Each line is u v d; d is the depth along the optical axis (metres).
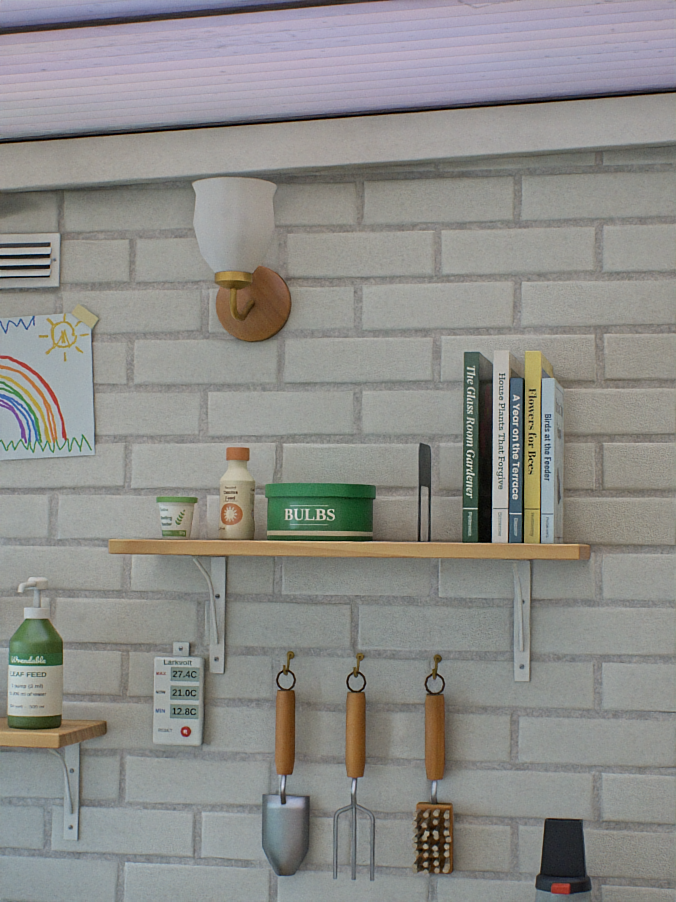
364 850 2.439
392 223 2.482
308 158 2.480
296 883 2.457
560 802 2.388
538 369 2.231
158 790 2.505
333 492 2.320
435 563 2.444
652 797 2.364
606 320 2.413
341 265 2.493
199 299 2.535
